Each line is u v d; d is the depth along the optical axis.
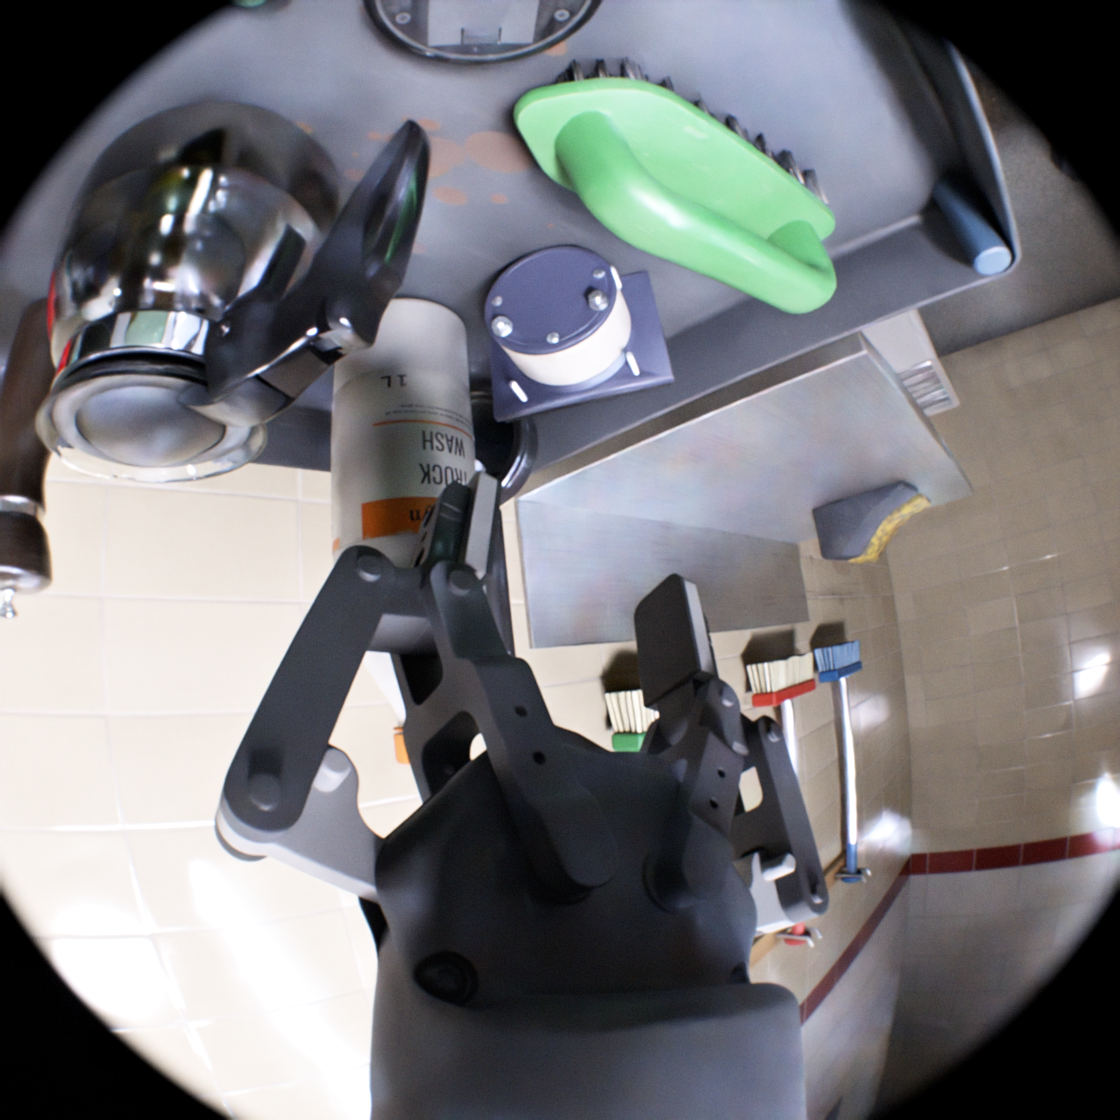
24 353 0.190
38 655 0.358
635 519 0.957
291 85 0.146
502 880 0.081
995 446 1.746
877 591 1.899
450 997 0.064
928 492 0.999
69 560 0.398
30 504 0.199
